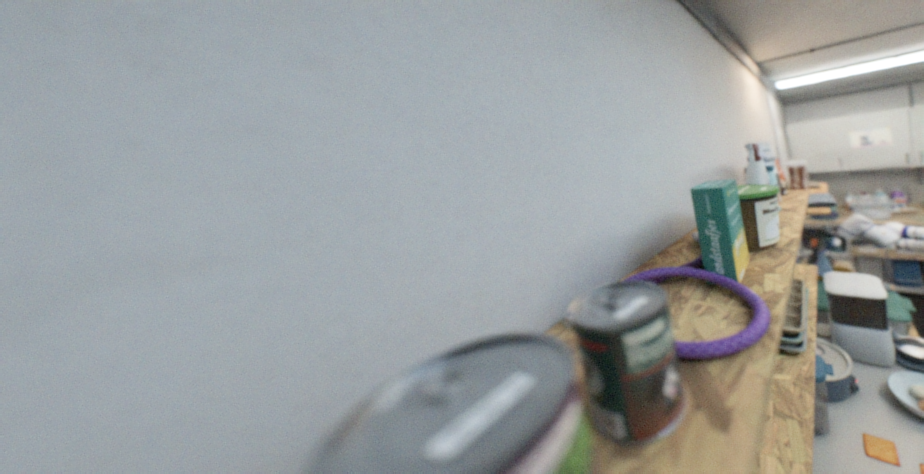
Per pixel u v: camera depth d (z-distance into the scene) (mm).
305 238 199
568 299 385
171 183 161
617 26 565
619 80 549
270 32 197
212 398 164
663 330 205
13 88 132
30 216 132
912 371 966
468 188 294
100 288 142
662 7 759
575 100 441
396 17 259
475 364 161
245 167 182
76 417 135
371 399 140
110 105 149
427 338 251
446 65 290
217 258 170
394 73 253
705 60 1021
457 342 270
